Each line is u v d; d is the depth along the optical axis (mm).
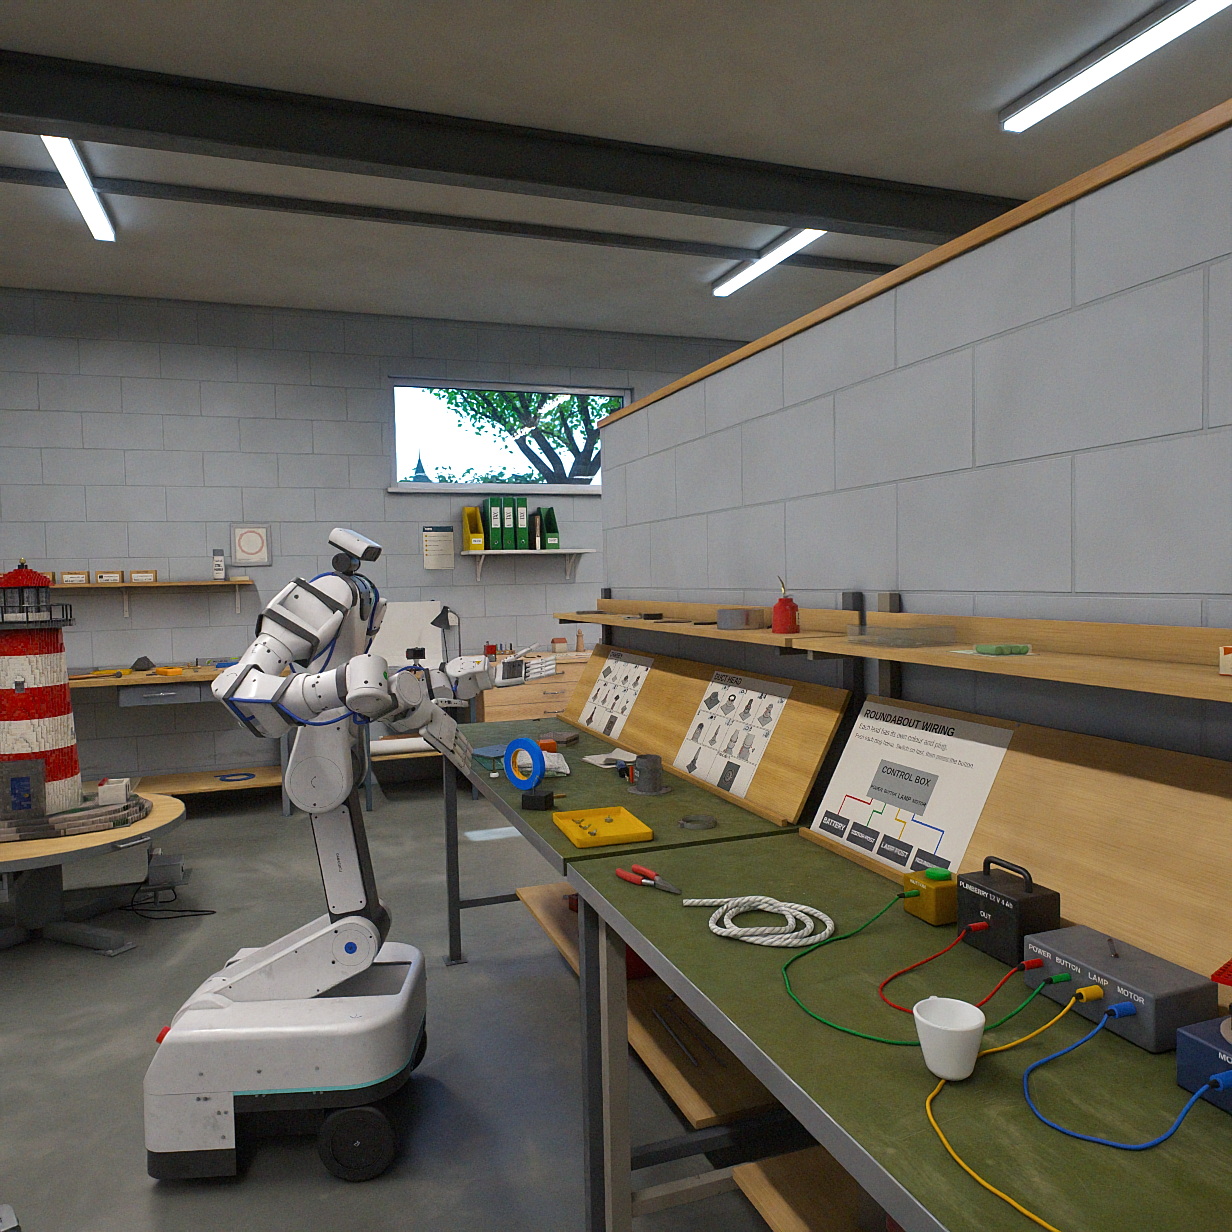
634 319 6574
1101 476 1433
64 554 5727
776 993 1189
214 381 5983
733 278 5545
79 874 4544
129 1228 2030
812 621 2161
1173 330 1310
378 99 3496
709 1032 2354
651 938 1378
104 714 5831
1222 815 1182
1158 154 1312
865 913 1459
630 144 3882
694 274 5616
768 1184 1764
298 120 3492
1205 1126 888
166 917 3911
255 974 2279
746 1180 1777
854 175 4255
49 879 3723
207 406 5973
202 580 5997
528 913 3884
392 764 6446
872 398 1973
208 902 4103
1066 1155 849
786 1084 994
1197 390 1280
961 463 1724
